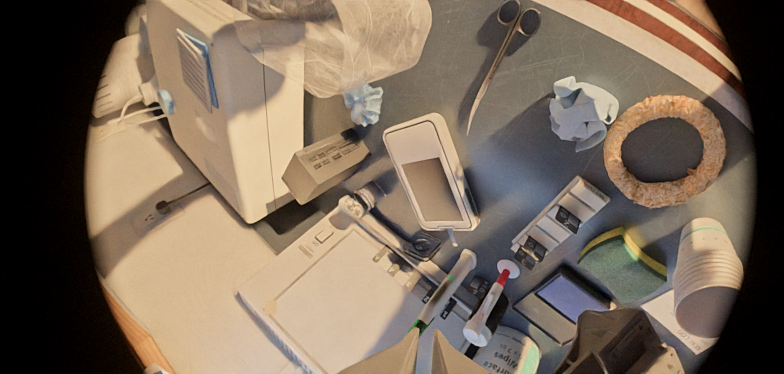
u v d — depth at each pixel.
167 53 0.498
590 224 0.358
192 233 0.633
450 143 0.410
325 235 0.583
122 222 0.589
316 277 0.533
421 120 0.405
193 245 0.614
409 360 0.101
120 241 0.557
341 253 0.570
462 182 0.423
